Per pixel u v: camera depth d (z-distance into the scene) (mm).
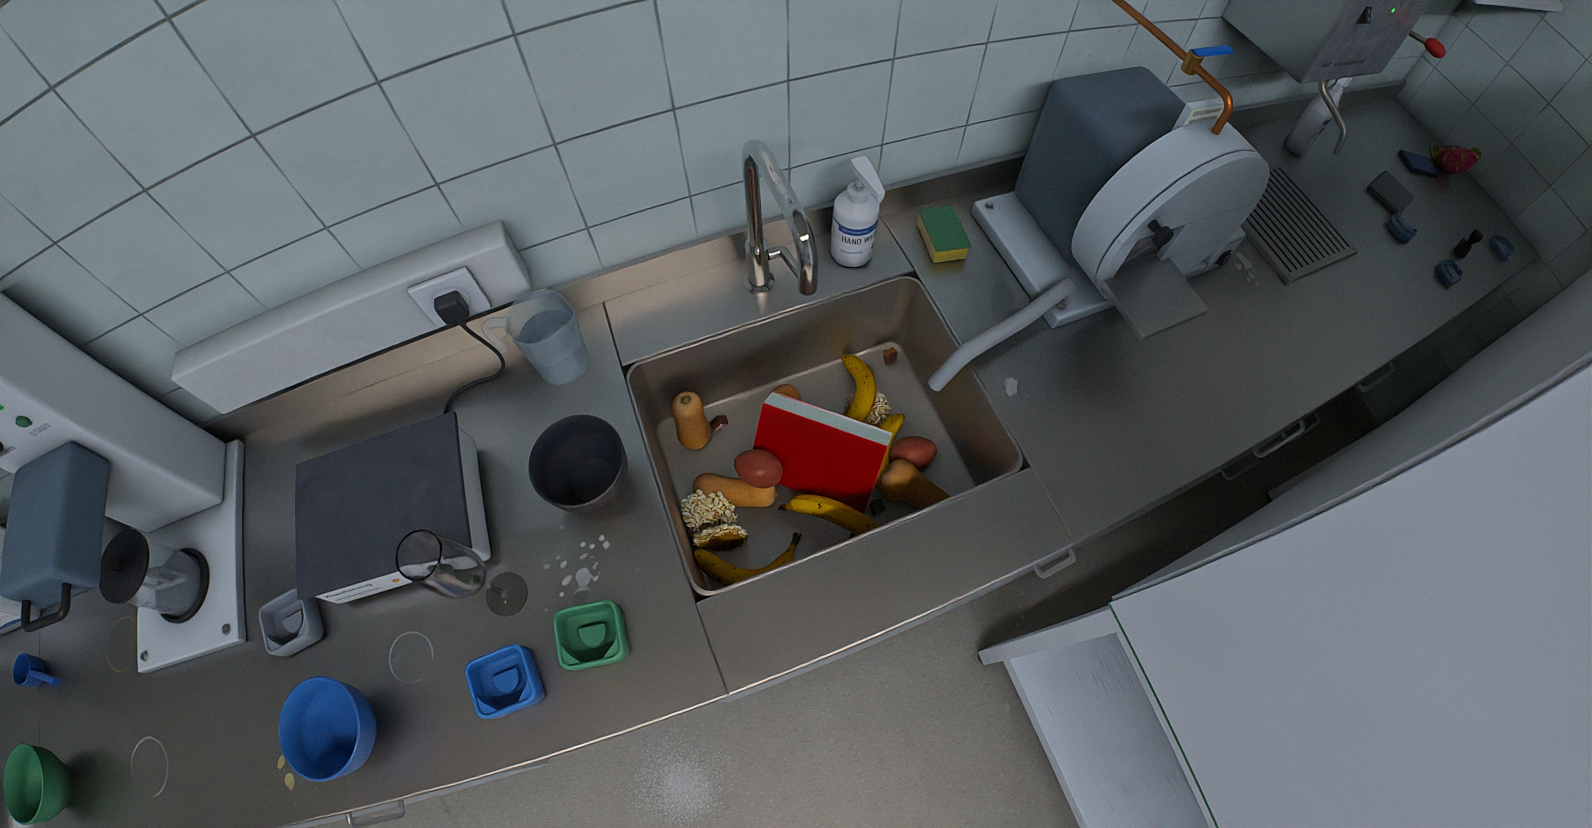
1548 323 493
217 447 781
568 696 686
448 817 1318
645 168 779
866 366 1076
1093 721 1246
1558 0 772
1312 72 778
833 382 1107
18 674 594
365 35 488
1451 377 893
